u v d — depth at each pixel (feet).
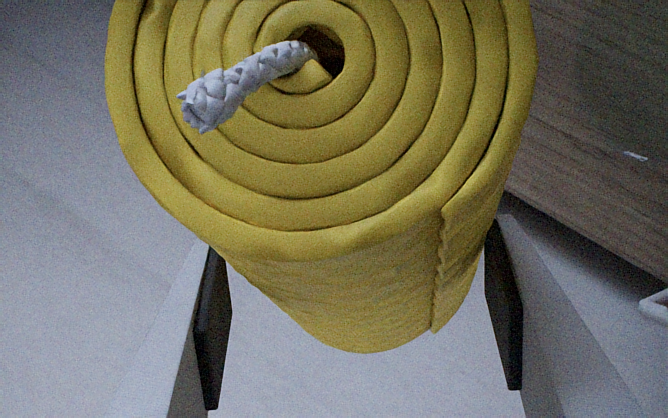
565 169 1.812
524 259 0.565
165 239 1.685
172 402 0.484
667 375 1.664
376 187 0.402
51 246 1.603
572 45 1.742
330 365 1.504
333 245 0.404
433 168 0.402
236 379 1.435
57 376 1.365
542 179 1.847
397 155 0.400
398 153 0.400
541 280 0.541
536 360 0.501
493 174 0.400
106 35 2.308
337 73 0.454
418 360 1.558
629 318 1.783
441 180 0.401
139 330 1.479
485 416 1.482
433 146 0.399
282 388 1.440
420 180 0.402
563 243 1.955
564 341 0.486
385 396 1.472
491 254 0.595
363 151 0.400
